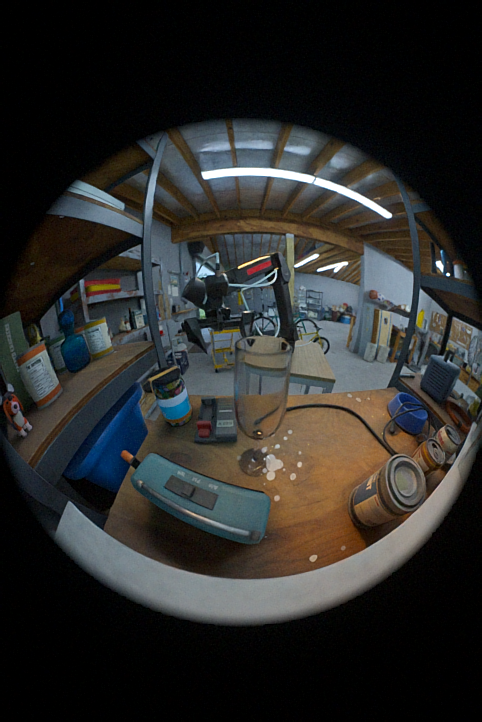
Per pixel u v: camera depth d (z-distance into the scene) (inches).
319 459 8.57
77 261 6.91
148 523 4.45
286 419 12.54
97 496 8.12
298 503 6.06
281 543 4.00
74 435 4.26
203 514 3.65
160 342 14.95
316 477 7.38
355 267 203.33
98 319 10.02
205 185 30.15
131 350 12.38
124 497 5.44
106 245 7.83
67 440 3.66
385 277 73.83
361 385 68.30
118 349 13.35
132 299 54.18
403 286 71.67
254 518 3.56
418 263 5.91
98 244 6.74
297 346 29.64
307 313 296.56
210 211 64.47
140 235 7.86
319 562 2.38
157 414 55.31
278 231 72.31
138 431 13.59
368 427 9.88
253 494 4.50
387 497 2.60
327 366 21.48
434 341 68.93
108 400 7.65
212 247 195.51
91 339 9.97
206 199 47.34
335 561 2.06
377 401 12.93
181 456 9.30
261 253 224.30
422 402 9.32
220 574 2.44
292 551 3.44
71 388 6.08
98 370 8.58
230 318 12.69
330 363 94.94
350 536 3.11
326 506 5.43
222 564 3.02
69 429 4.00
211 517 3.57
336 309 283.21
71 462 4.43
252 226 71.58
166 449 9.70
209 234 75.67
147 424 21.08
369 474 6.26
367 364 92.76
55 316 17.56
